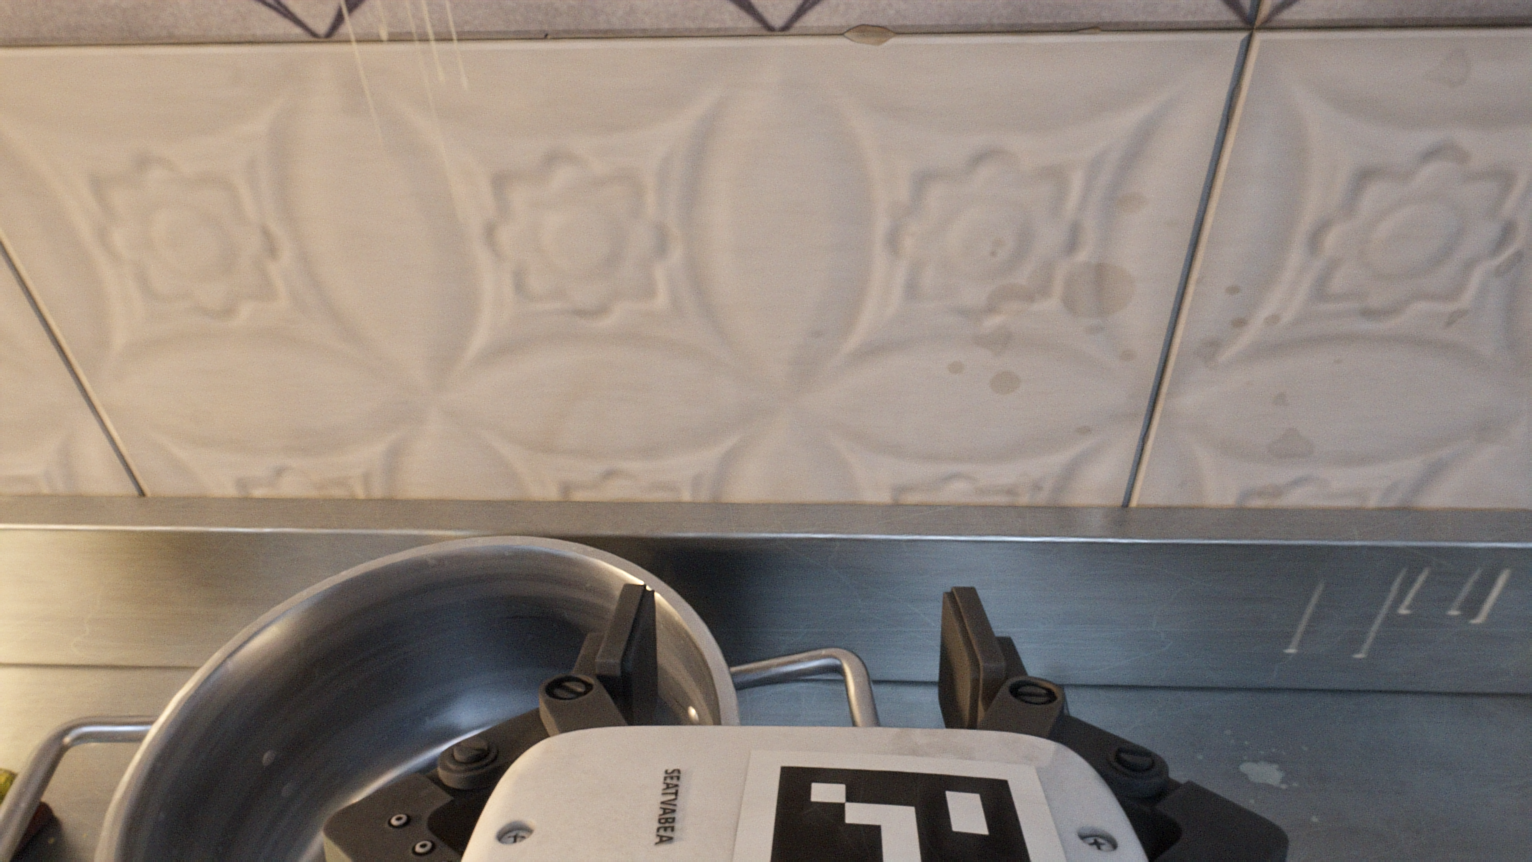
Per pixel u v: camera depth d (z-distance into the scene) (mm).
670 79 338
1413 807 432
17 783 344
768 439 435
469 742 186
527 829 148
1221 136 342
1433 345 390
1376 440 420
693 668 373
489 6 326
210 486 468
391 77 342
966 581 442
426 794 178
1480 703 471
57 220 383
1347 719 467
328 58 339
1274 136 341
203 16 332
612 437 438
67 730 361
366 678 417
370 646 410
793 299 390
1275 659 465
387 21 331
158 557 457
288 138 358
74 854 433
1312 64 325
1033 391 412
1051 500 449
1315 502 443
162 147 362
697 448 440
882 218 367
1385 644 455
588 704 192
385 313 403
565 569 403
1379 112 334
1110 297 383
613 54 334
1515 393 402
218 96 349
